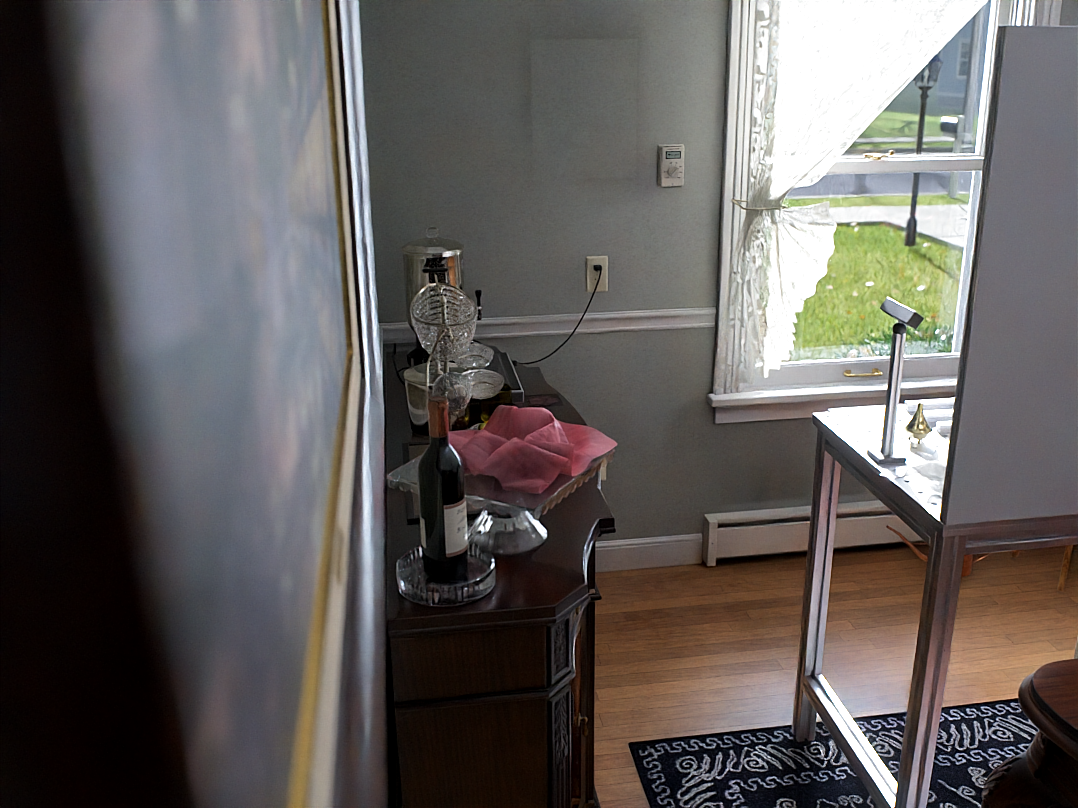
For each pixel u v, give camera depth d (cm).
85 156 9.4
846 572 347.0
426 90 292.3
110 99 22.7
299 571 54.9
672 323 325.3
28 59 8.3
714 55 300.7
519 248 311.2
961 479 175.1
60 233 9.3
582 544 179.1
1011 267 163.4
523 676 166.3
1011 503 178.2
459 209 304.8
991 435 173.1
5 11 8.1
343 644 66.2
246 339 41.1
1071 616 316.5
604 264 316.1
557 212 309.3
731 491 349.2
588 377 328.1
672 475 343.9
